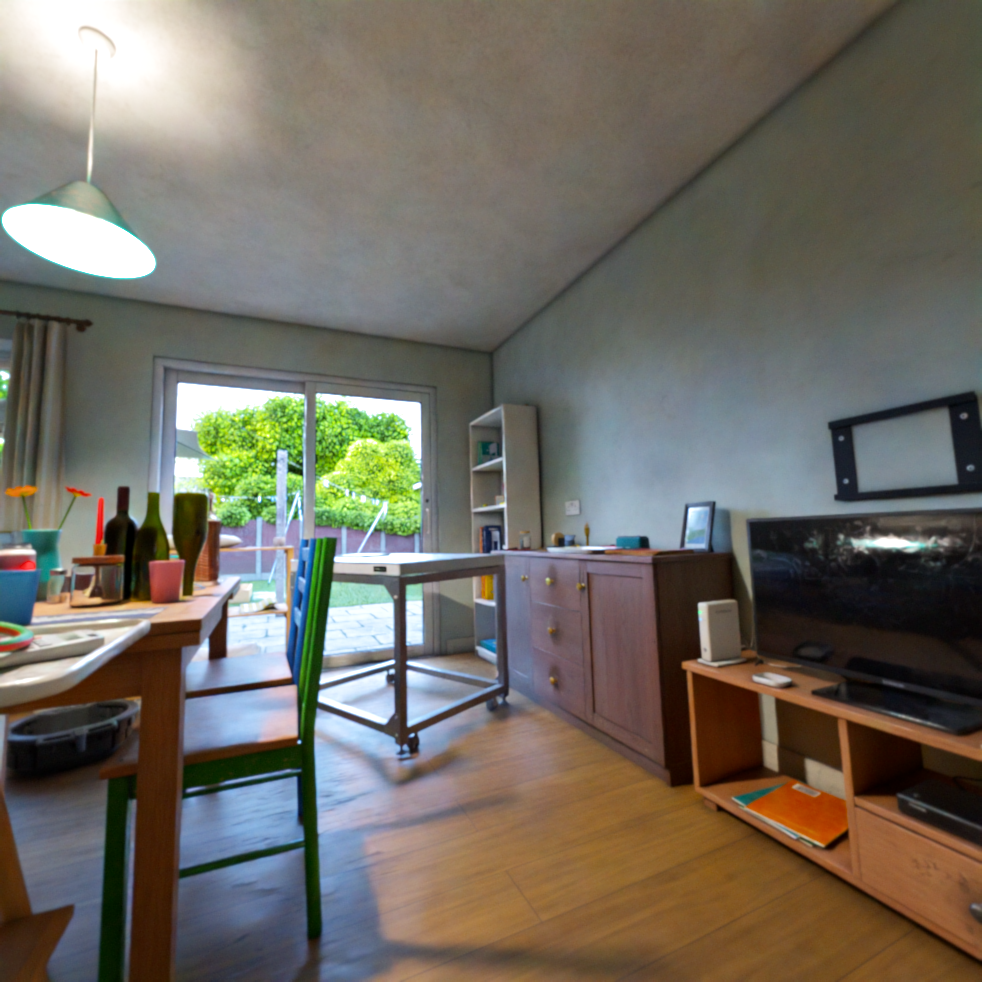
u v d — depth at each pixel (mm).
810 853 1219
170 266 2661
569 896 1169
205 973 986
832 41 1526
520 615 2646
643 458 2360
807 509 1630
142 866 877
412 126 1799
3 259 2555
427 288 2971
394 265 2711
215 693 1457
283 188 2096
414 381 3731
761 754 1668
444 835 1421
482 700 2332
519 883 1217
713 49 1541
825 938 1029
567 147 1916
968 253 1260
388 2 1380
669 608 1732
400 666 1958
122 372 2948
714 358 1986
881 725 1074
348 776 1791
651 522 2303
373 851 1357
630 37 1497
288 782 1759
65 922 732
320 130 1805
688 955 997
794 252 1685
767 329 1774
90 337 2899
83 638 647
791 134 1702
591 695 2035
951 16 1300
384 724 1995
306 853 1079
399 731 1930
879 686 1268
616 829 1427
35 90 1617
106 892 936
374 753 1977
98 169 1963
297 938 1067
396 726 1943
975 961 966
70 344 2855
